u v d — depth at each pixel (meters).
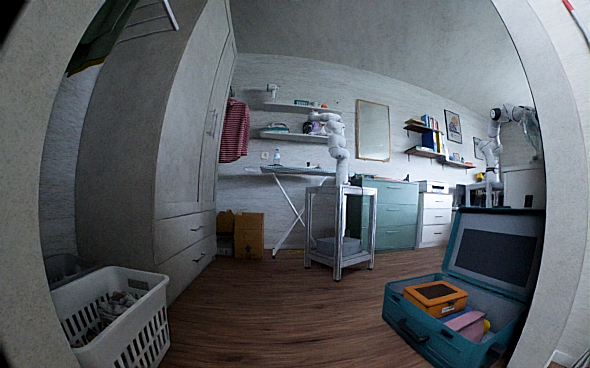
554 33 0.259
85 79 0.393
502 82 2.052
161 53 0.601
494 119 1.204
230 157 1.916
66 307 0.183
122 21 0.207
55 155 0.317
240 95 2.091
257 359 0.534
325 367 0.530
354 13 1.496
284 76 2.232
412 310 0.644
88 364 0.101
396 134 2.649
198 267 1.115
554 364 0.241
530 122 0.614
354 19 1.584
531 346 0.266
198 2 0.627
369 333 0.733
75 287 0.249
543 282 0.295
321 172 1.981
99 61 0.286
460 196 2.811
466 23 1.287
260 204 2.172
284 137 2.154
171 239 0.778
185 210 0.957
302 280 1.334
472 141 3.146
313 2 1.360
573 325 0.246
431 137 2.558
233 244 1.822
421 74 2.445
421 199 2.336
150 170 0.624
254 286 1.160
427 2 1.184
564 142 0.255
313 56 2.267
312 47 2.081
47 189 0.283
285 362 0.540
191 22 0.632
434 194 2.374
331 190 1.382
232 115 1.929
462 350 0.391
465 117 3.112
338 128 1.600
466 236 0.915
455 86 2.552
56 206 0.344
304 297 1.075
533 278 0.495
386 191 2.105
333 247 1.444
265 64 2.162
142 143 0.607
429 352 0.512
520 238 0.612
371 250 1.570
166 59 0.614
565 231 0.258
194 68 0.818
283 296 1.067
